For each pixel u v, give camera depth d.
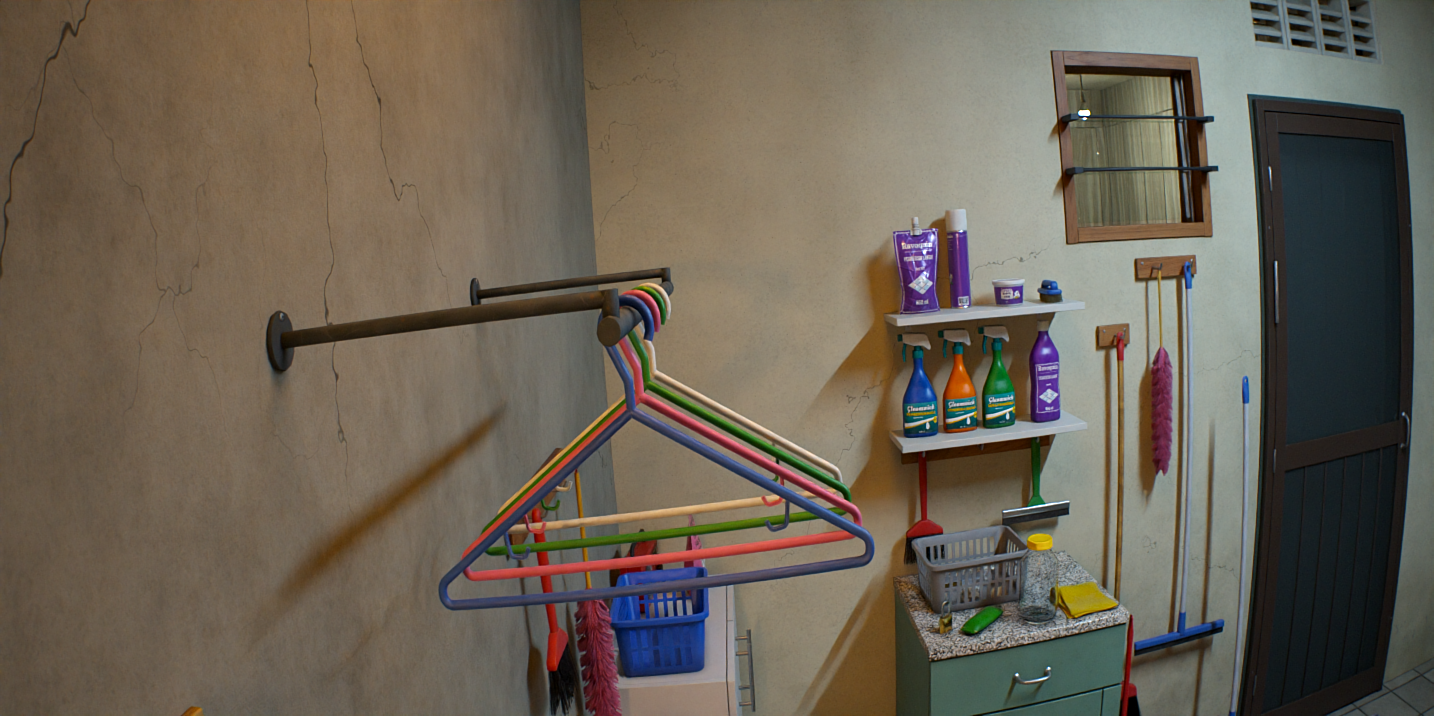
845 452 2.607
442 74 1.159
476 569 1.193
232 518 0.572
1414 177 2.452
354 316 0.837
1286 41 2.443
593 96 2.509
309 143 0.738
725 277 2.559
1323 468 2.557
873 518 2.627
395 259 0.963
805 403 2.594
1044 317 2.552
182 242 0.521
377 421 0.883
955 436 2.423
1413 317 2.475
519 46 1.659
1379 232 2.601
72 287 0.392
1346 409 2.531
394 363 0.944
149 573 0.455
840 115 2.502
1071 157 2.490
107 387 0.426
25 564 0.331
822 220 2.536
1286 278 2.479
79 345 0.398
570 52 2.277
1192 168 2.404
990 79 2.479
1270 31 2.448
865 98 2.495
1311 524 2.580
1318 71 2.429
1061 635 2.104
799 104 2.501
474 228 1.303
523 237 1.636
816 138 2.511
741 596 2.661
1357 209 2.596
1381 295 2.481
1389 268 2.469
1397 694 2.561
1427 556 2.617
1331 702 2.648
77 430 0.392
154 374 0.481
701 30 2.483
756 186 2.530
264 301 0.647
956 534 2.502
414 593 0.945
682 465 2.620
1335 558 2.593
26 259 0.347
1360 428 2.537
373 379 0.879
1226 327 2.541
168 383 0.498
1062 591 2.233
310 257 0.739
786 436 2.605
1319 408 2.684
